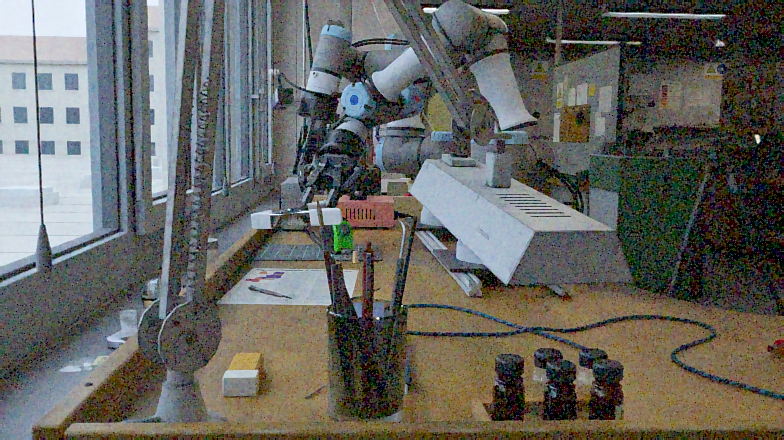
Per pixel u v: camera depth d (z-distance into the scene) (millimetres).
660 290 4755
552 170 1192
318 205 572
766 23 8163
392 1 676
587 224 670
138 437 479
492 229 726
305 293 1020
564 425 498
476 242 750
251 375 622
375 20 3593
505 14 7804
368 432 486
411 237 550
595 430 494
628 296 1032
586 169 6409
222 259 1105
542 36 9486
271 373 681
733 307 5168
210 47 528
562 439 493
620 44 5615
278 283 1085
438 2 6921
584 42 9218
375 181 1362
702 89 10321
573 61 6818
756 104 7788
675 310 952
